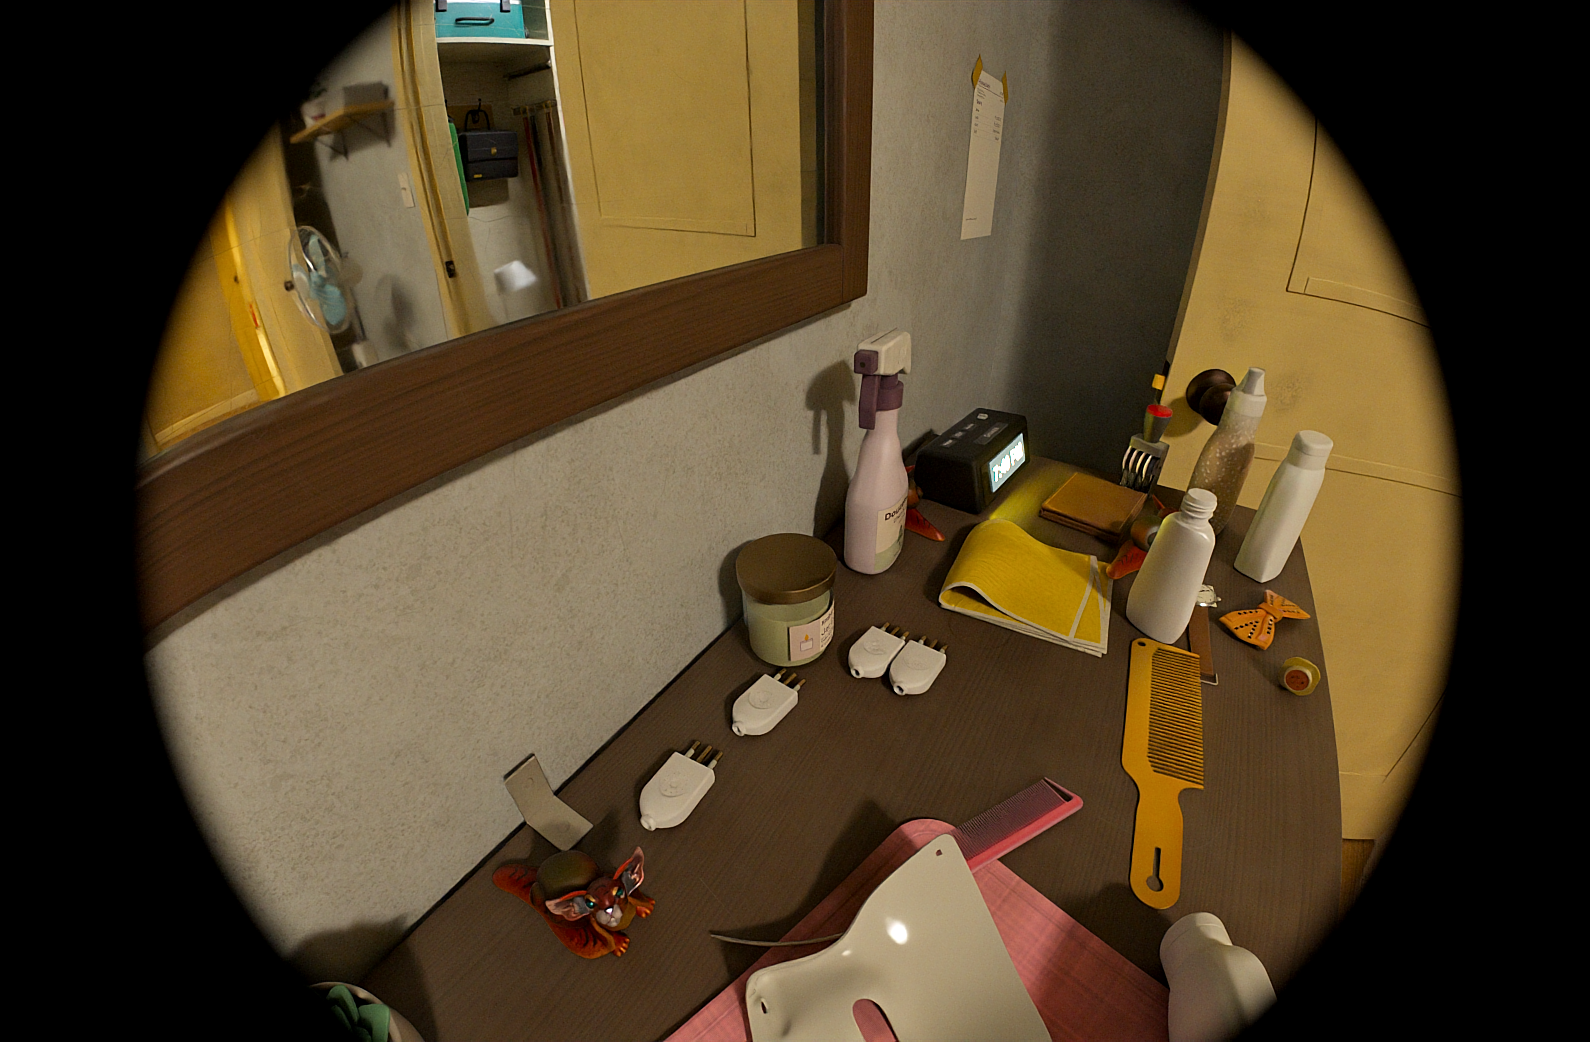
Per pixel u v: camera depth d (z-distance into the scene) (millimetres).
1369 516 721
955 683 450
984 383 1083
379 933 287
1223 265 634
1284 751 379
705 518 451
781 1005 265
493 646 315
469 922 302
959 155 682
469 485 277
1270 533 513
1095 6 729
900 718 424
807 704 436
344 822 258
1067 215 908
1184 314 680
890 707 432
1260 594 526
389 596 255
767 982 276
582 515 345
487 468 283
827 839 348
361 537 237
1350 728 906
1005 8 684
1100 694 435
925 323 737
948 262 748
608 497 359
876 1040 253
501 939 295
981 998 260
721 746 407
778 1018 260
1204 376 702
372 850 275
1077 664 463
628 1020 264
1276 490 497
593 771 390
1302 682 411
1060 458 1116
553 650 354
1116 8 715
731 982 281
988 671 460
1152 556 465
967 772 384
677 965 288
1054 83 819
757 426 477
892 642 471
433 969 278
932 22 530
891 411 500
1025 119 868
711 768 384
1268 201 580
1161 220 837
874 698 440
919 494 632
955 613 519
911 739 408
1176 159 784
